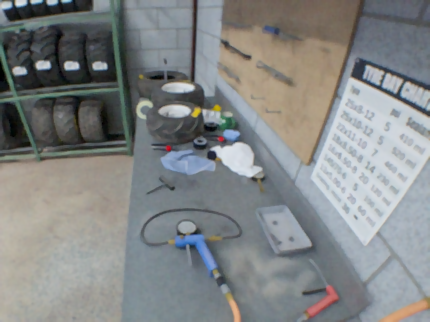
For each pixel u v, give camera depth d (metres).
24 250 1.804
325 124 0.680
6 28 2.013
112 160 2.835
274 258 0.727
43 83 2.318
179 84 1.721
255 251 0.750
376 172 0.505
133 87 2.959
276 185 1.000
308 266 0.698
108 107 3.097
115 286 1.588
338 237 0.653
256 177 1.024
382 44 0.438
